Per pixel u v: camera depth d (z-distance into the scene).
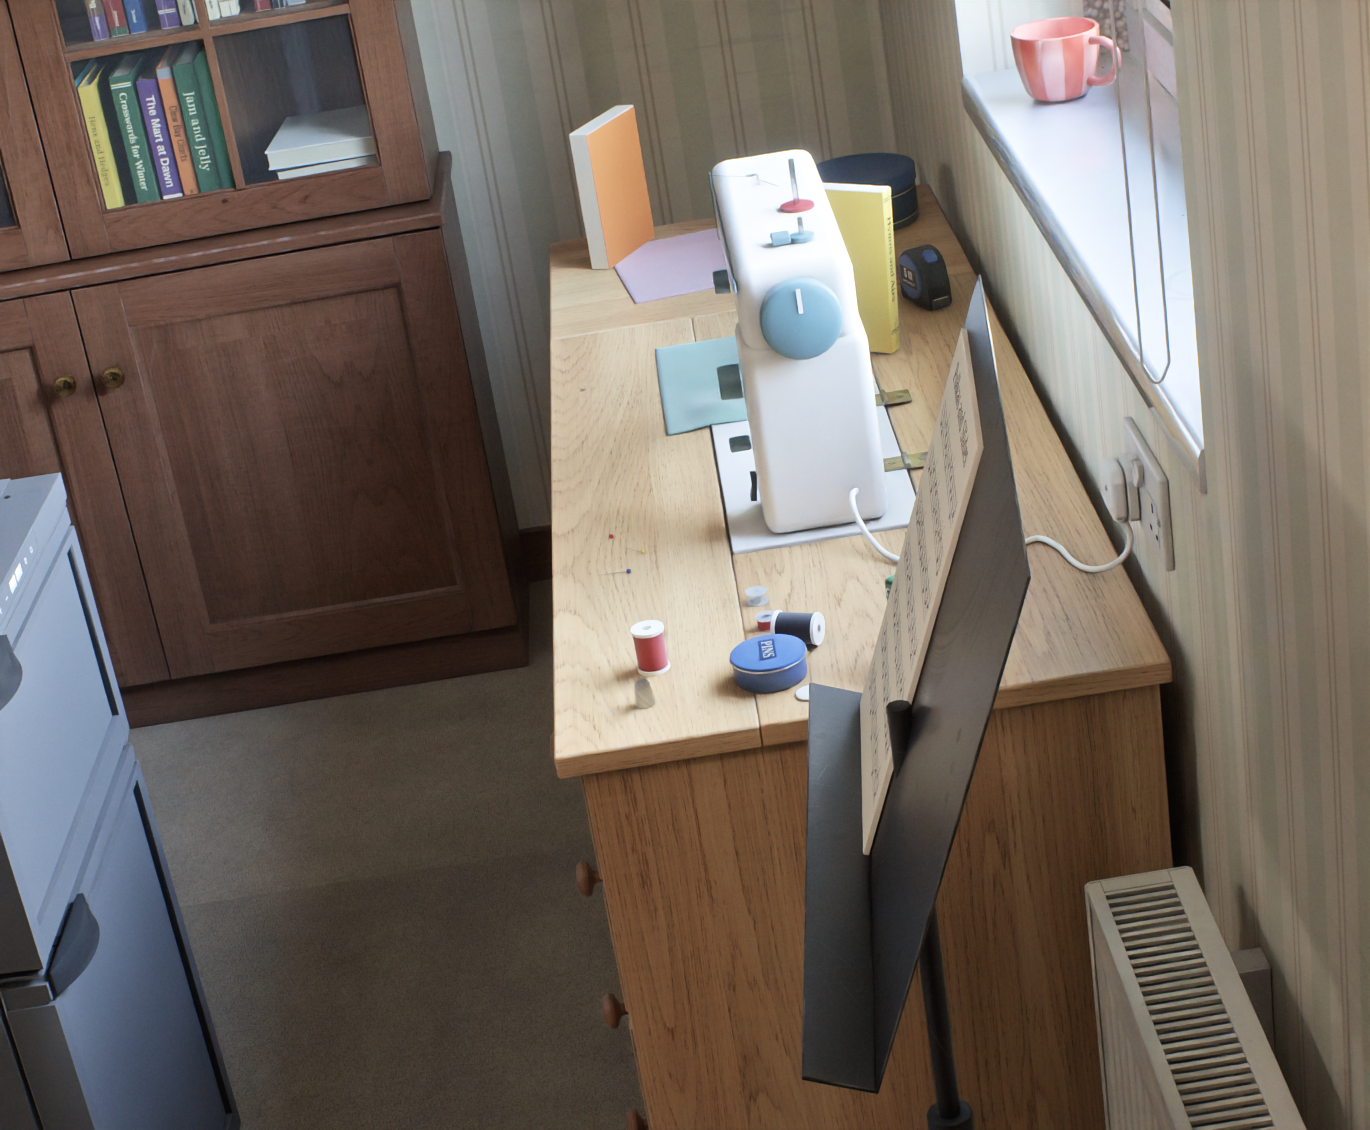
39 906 2.366
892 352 2.844
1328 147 1.414
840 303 2.339
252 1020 3.206
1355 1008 1.694
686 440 2.705
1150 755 2.156
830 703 1.843
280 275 3.674
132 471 3.790
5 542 2.462
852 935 1.576
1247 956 1.986
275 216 3.693
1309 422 1.568
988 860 2.192
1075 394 2.531
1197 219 1.804
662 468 2.645
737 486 2.565
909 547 1.757
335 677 3.988
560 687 2.228
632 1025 2.244
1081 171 2.592
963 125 3.086
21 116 3.607
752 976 2.229
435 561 3.884
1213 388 1.847
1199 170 1.770
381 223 3.644
